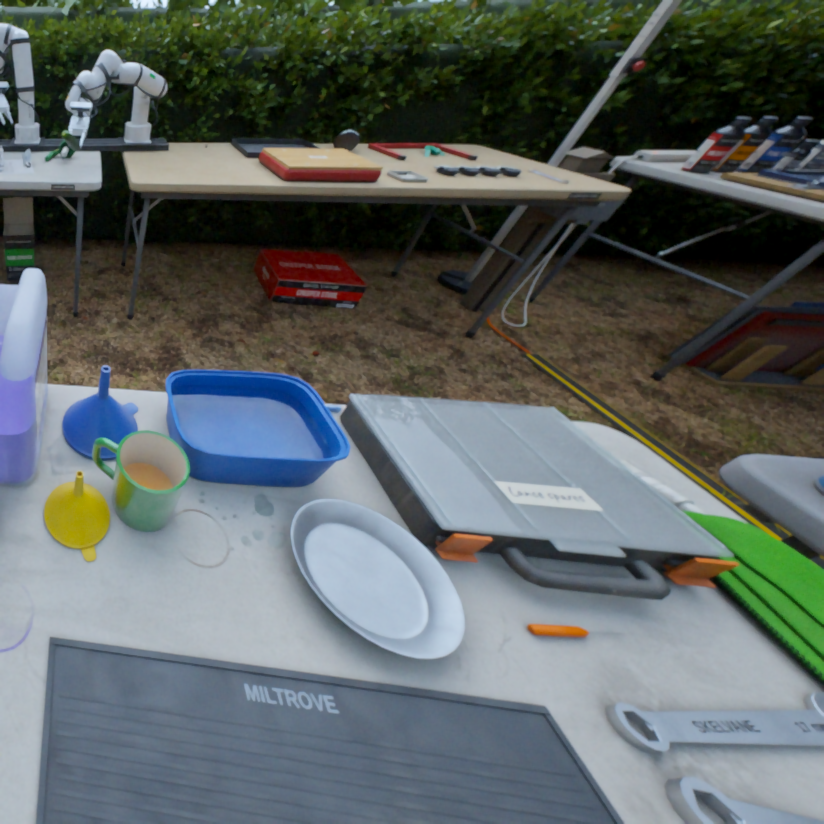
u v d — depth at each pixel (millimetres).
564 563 434
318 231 2464
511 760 316
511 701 343
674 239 2307
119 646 379
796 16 1761
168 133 2345
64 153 1792
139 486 417
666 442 1397
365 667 366
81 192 1658
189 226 2634
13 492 514
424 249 2602
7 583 428
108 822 295
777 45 1843
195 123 2297
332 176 1516
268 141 2058
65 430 582
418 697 347
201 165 1767
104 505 484
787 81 1815
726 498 1214
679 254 2418
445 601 391
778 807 297
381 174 1606
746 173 1452
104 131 2379
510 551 417
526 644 378
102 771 316
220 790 306
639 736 321
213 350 1846
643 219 2209
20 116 1988
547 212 1697
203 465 497
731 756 318
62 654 376
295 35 1955
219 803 301
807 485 481
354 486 512
